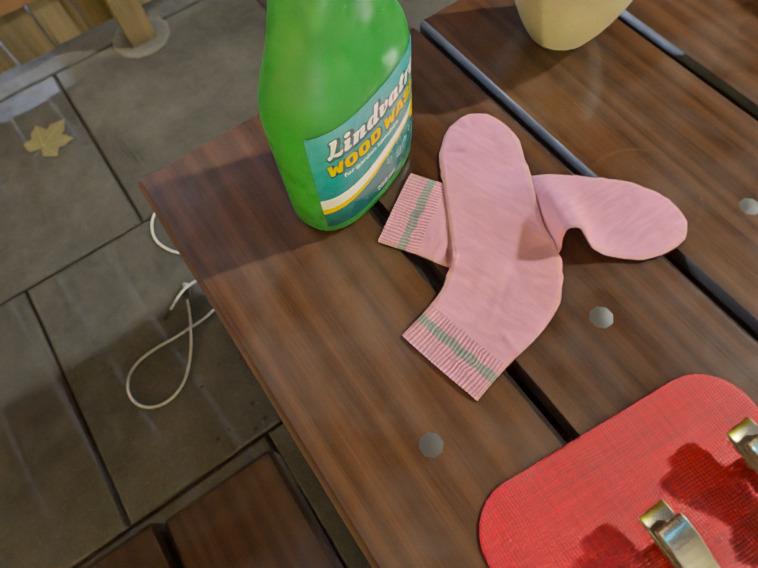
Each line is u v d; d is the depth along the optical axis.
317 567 0.566
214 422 1.089
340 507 0.302
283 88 0.266
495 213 0.365
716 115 0.392
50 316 1.213
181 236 0.381
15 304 1.232
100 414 1.113
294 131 0.279
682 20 0.433
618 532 0.285
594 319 0.335
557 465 0.300
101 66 1.530
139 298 1.217
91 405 1.122
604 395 0.316
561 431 0.319
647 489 0.292
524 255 0.352
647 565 0.278
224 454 1.062
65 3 1.428
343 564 0.972
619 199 0.365
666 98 0.402
